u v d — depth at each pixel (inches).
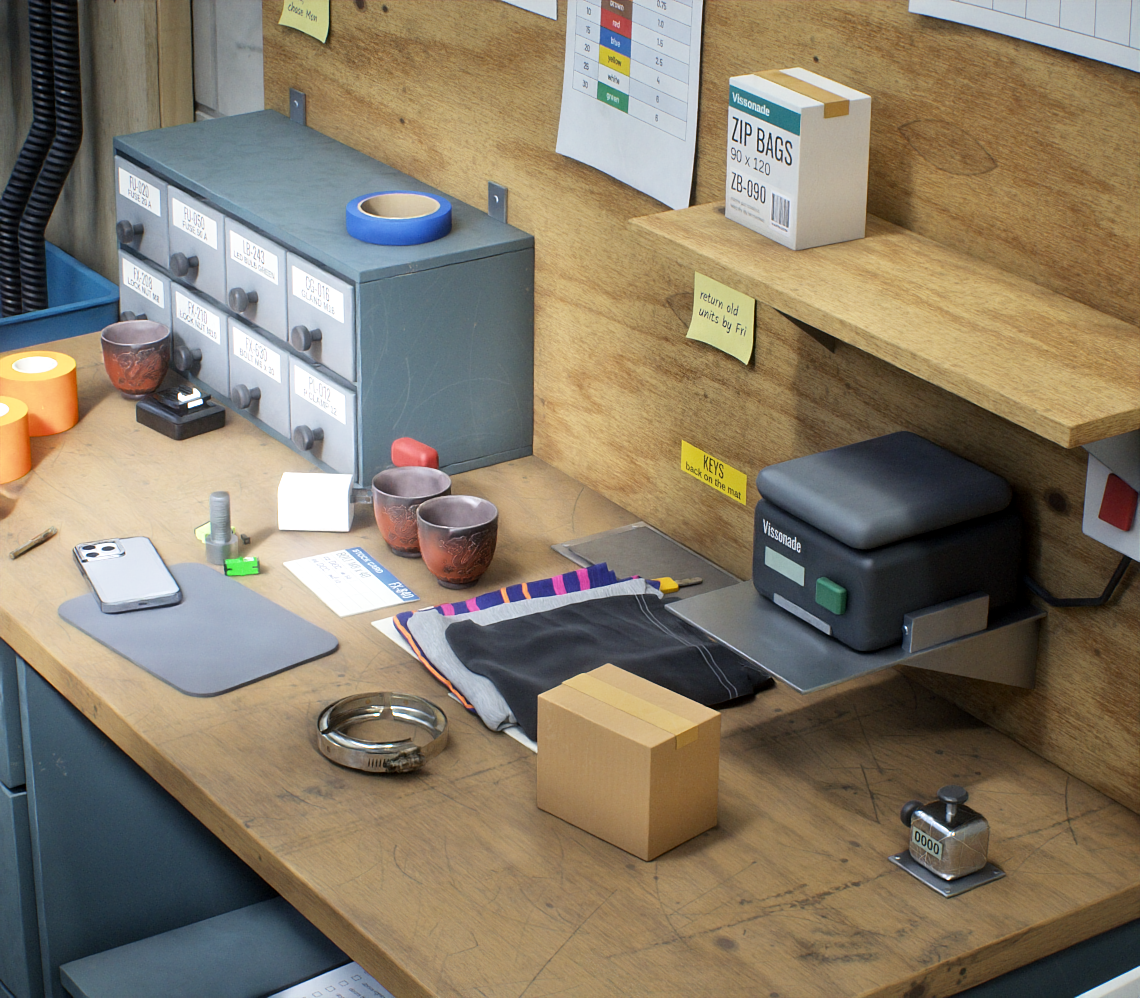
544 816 90.21
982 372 82.10
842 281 88.97
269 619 102.22
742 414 103.82
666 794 87.35
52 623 102.01
